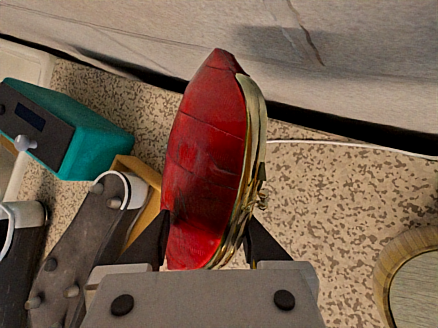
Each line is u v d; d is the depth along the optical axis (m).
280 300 0.092
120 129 0.501
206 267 0.159
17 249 0.552
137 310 0.091
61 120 0.436
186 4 0.187
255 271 0.105
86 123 0.439
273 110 0.520
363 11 0.134
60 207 0.582
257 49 0.224
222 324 0.087
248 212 0.138
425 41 0.146
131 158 0.484
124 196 0.416
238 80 0.154
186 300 0.094
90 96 0.568
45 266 0.454
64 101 0.517
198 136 0.161
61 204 0.582
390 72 0.193
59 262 0.457
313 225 0.362
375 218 0.333
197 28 0.223
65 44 0.602
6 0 0.387
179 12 0.204
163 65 0.434
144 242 0.143
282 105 0.437
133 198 0.424
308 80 0.263
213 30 0.215
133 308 0.092
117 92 0.536
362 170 0.342
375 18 0.137
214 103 0.157
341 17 0.144
